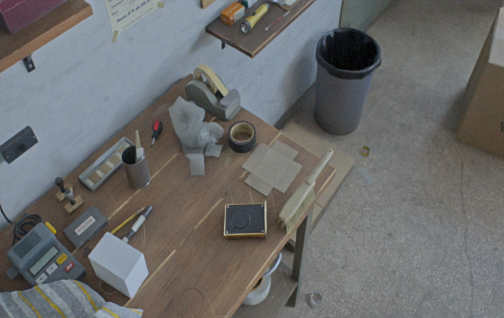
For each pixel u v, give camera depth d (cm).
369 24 327.2
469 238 222.4
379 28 331.9
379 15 337.4
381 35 326.6
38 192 137.3
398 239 222.9
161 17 148.9
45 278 116.0
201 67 152.3
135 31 142.0
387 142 262.6
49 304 112.0
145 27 144.9
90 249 124.7
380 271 212.6
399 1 353.4
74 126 137.9
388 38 324.2
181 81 167.9
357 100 247.1
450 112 276.7
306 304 203.4
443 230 225.5
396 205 235.4
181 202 134.1
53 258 119.6
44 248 120.2
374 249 219.8
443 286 207.3
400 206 235.0
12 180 127.5
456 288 206.6
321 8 247.8
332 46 256.4
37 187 136.1
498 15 248.5
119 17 134.3
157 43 152.6
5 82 113.2
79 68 130.2
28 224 130.4
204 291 116.6
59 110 130.7
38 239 120.3
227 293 116.1
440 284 207.9
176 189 137.1
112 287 117.8
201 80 159.1
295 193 127.6
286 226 125.1
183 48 165.0
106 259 111.9
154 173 141.1
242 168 141.6
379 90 290.4
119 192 136.8
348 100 245.3
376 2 319.4
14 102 117.7
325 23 260.9
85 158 147.6
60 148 137.1
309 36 250.4
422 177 246.3
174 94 163.6
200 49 173.6
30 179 132.6
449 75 297.9
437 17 338.9
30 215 131.3
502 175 246.0
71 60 126.8
